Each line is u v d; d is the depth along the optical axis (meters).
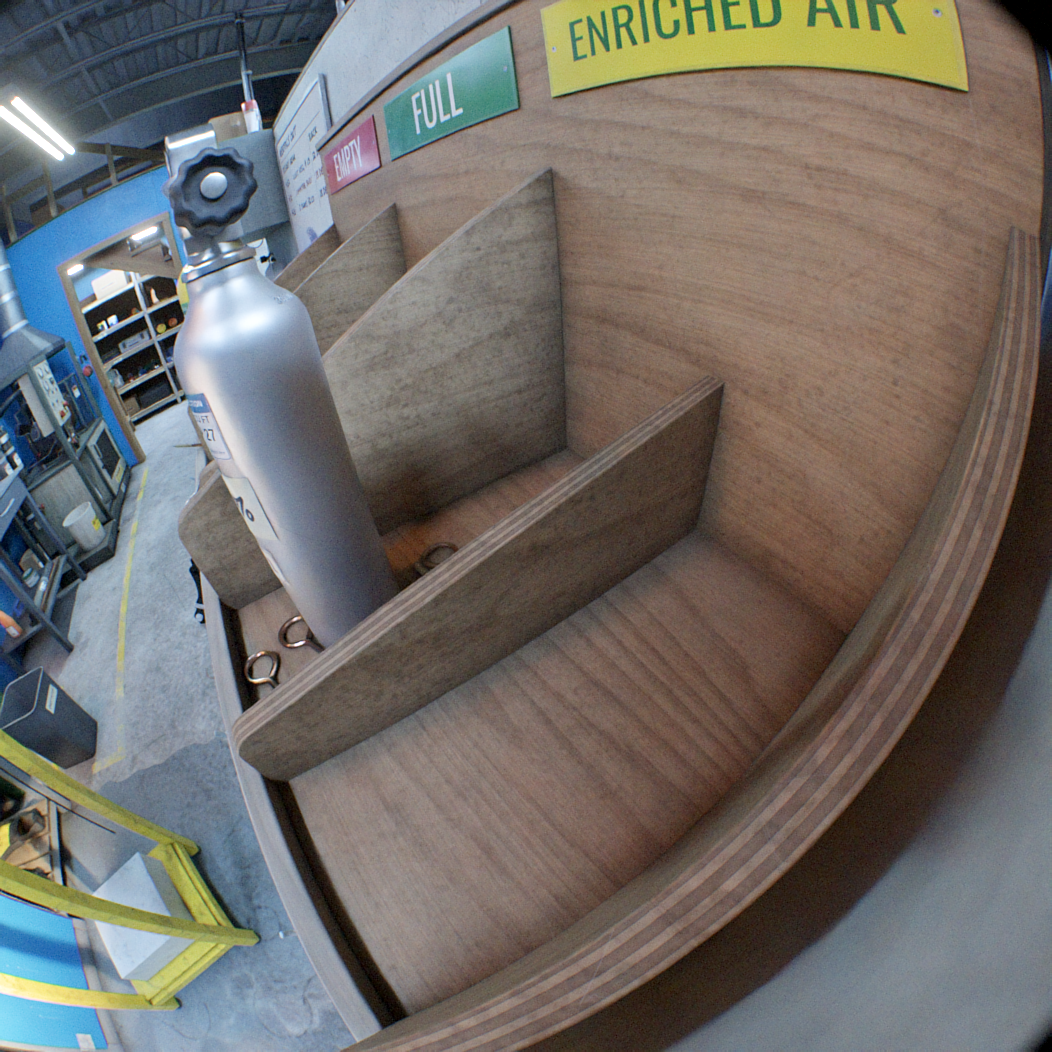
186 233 0.145
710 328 0.286
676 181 0.233
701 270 0.264
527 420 0.468
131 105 1.340
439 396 0.393
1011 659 0.067
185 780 1.148
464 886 0.204
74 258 1.909
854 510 0.247
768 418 0.281
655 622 0.329
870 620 0.154
